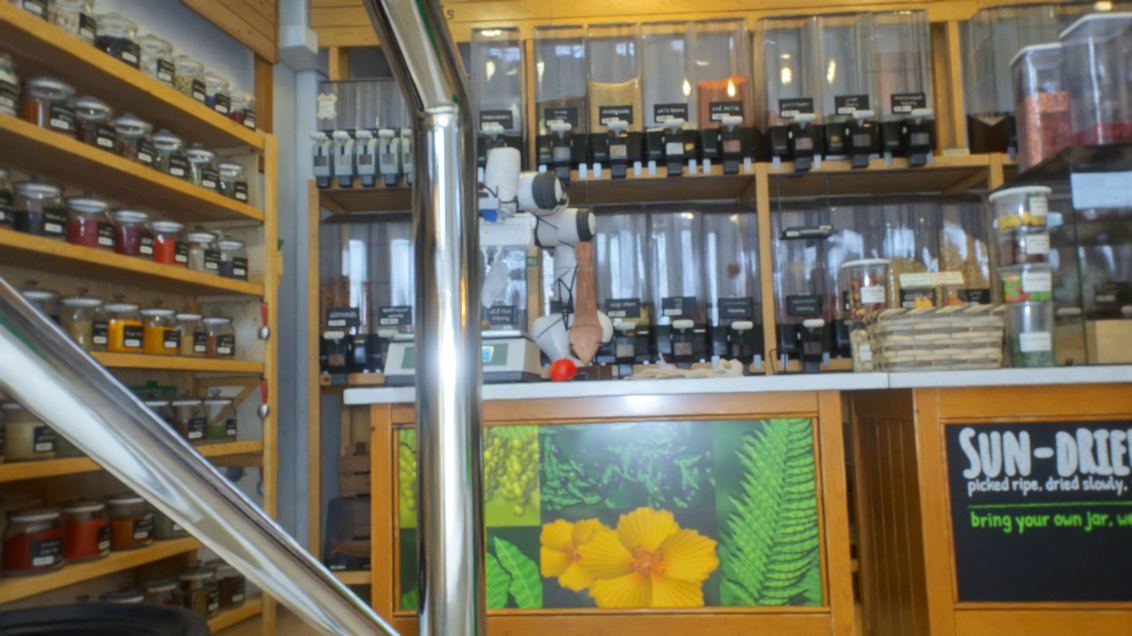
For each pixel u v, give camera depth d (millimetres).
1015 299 1800
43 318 254
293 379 3667
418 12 555
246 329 2936
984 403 1762
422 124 619
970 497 1759
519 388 1774
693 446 1790
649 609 1759
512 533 1804
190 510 322
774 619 1733
